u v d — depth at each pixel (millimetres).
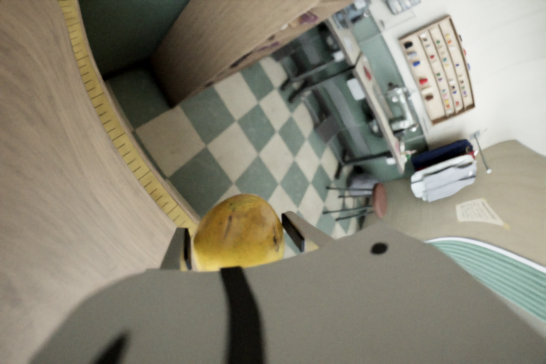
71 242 104
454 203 1363
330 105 2384
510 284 1025
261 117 1626
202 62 809
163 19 735
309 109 2240
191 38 786
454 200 1398
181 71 904
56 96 128
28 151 105
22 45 120
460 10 1358
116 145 169
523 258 901
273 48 1400
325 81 1933
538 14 1035
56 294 98
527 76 1169
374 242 56
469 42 1411
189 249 85
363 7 1424
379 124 1599
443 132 1840
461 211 1212
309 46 1948
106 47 609
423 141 1991
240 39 675
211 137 1221
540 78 1144
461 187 1344
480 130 1573
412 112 1617
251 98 1621
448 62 1586
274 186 1444
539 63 1116
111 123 173
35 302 95
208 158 1149
